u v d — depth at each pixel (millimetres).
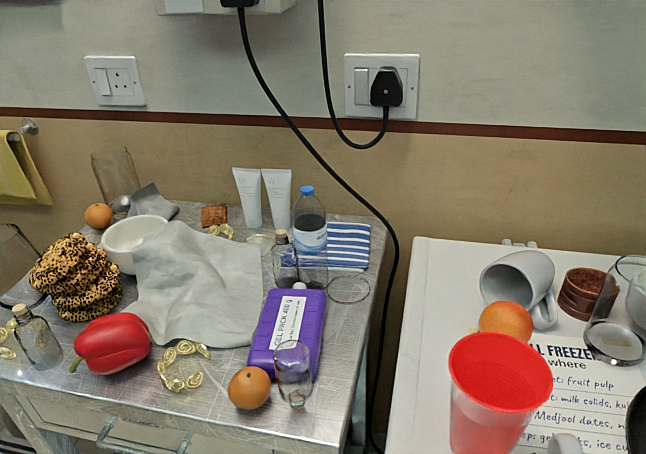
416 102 753
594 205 789
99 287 677
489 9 658
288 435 522
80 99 910
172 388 568
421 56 717
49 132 976
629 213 782
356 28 715
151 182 989
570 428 521
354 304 694
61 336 667
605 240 821
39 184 1005
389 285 931
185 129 893
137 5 774
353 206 905
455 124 765
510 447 449
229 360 616
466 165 802
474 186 821
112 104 890
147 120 901
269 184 826
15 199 1055
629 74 664
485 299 679
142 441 685
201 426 552
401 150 814
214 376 596
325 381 581
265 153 882
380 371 1169
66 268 633
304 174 889
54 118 951
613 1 618
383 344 1109
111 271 704
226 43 777
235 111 846
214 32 771
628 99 683
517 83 706
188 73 824
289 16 728
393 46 718
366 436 1216
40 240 1188
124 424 666
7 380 607
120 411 579
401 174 841
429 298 712
